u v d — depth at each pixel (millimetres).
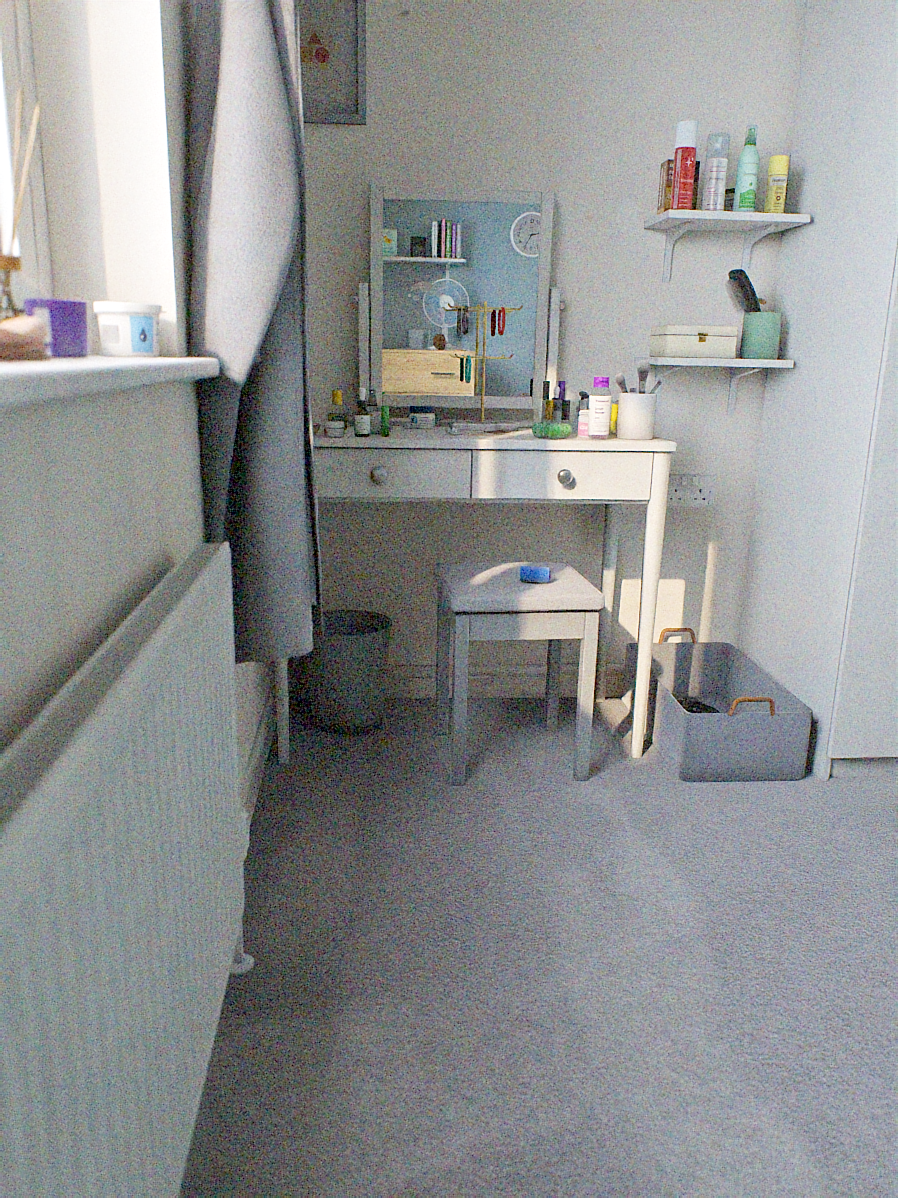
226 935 1177
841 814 1952
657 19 2172
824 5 2090
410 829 1852
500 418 2386
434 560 2470
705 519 2503
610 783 2070
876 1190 1068
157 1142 803
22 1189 490
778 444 2328
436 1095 1190
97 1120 633
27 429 695
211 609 1068
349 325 2295
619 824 1890
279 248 1297
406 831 1844
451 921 1555
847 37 1989
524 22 2150
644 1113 1169
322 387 2328
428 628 2519
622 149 2240
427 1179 1069
